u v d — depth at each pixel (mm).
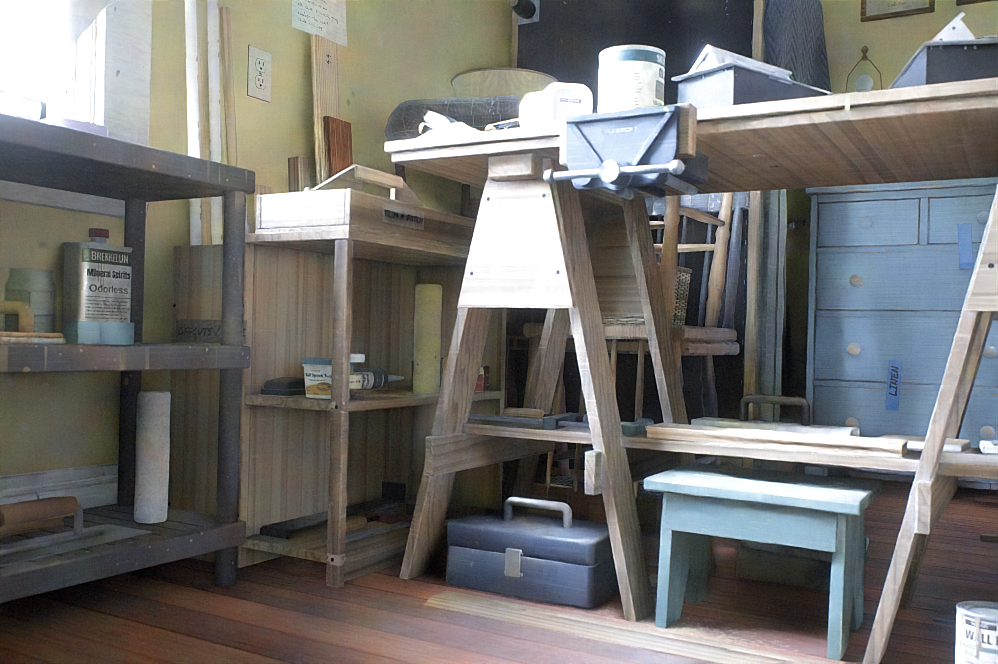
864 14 3245
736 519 1412
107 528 1575
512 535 1621
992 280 1230
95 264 1656
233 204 1645
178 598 1560
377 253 1926
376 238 1710
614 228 1985
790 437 1453
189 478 1842
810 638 1434
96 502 1785
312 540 1762
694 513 1444
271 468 1838
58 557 1373
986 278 1234
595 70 2890
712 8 2705
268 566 1788
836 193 2827
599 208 1931
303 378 1807
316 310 1942
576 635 1417
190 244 1891
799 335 3359
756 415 2658
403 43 2641
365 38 2493
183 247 1860
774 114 1331
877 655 1307
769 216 2647
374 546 1735
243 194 1655
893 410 2733
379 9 2543
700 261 2712
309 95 2308
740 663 1300
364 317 2080
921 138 1379
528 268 1584
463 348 1681
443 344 2214
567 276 1547
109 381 1829
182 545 1540
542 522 1704
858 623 1482
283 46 2226
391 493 2120
